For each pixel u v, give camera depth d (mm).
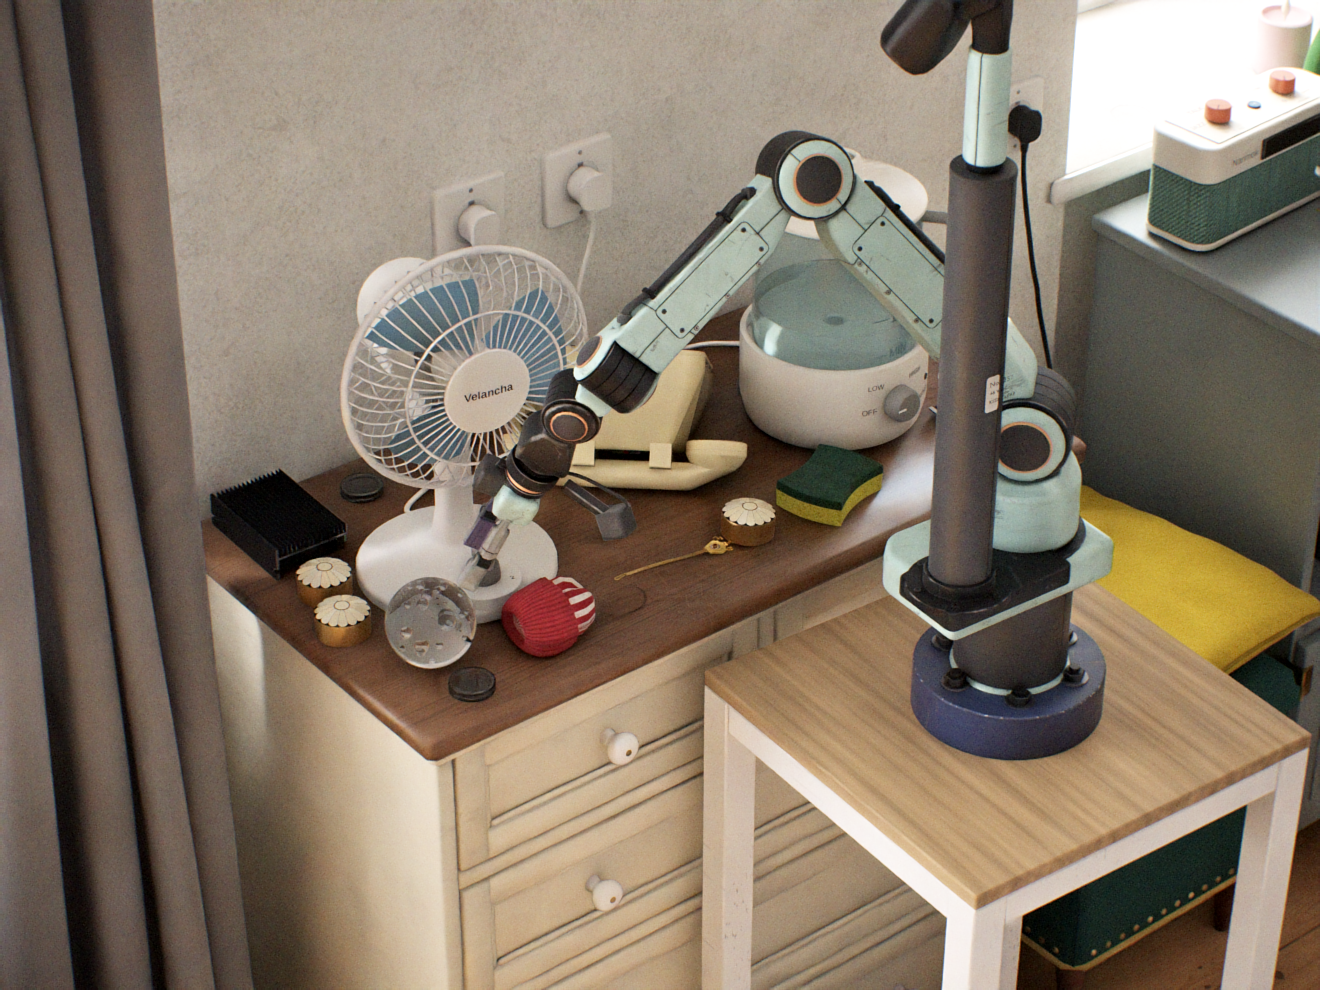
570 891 2867
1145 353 3580
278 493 2885
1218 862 3553
